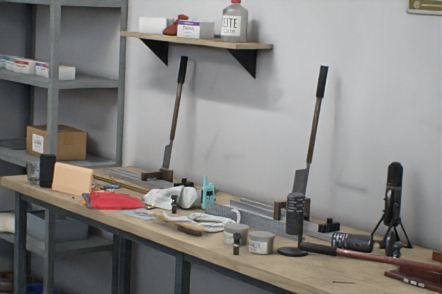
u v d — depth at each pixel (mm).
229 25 4150
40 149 5046
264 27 4211
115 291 5142
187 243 3542
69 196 4198
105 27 5088
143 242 3836
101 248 5049
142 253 4970
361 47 3816
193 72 4582
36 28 5598
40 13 5556
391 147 3737
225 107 4430
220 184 4488
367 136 3822
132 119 4962
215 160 4504
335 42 3915
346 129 3900
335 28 3910
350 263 3372
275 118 4195
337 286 3097
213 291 4573
